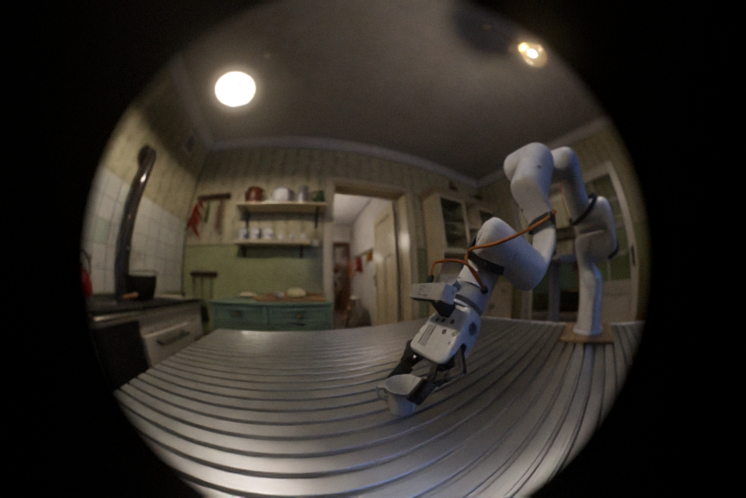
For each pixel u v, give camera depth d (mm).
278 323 1063
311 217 1764
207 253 1360
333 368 399
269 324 1043
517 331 475
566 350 216
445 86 987
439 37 455
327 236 1778
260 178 1613
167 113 403
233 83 462
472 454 96
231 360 349
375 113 1468
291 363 410
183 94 439
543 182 186
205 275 1318
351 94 1192
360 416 221
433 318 292
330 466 106
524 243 201
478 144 1747
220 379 244
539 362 237
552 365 198
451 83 932
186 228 1157
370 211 3822
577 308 1769
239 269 1475
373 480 86
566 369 164
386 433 171
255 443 115
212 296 1339
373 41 587
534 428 89
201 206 1279
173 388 136
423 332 284
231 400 191
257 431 140
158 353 354
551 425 68
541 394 141
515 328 519
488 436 116
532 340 361
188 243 1275
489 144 1683
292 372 356
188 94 496
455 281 270
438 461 107
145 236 633
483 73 687
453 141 1804
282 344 547
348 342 613
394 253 2365
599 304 184
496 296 1864
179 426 68
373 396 275
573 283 2087
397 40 562
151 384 101
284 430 160
